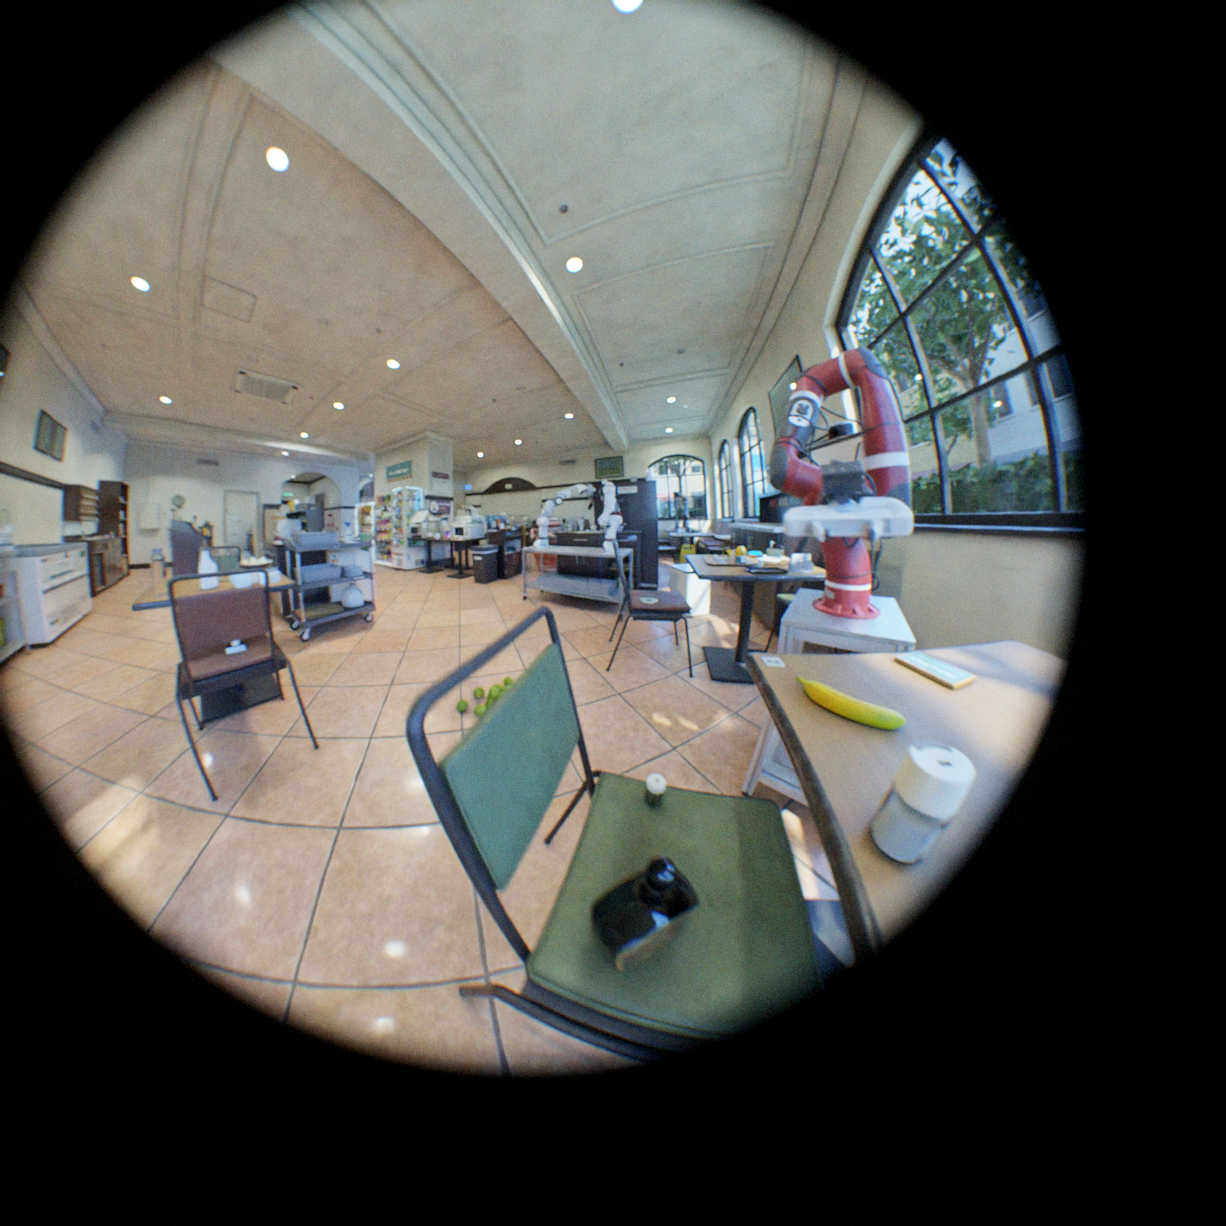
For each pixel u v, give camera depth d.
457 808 0.183
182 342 1.526
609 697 1.254
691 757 0.775
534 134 0.742
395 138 0.610
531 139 0.769
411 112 0.547
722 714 0.970
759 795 0.524
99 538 1.636
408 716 0.190
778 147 0.515
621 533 2.917
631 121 0.626
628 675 1.442
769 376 2.233
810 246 0.964
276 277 1.340
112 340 0.990
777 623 1.547
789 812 0.421
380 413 4.360
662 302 1.992
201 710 0.739
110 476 2.306
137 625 1.245
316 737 0.854
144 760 0.365
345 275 1.536
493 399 4.170
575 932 0.147
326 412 4.005
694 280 1.672
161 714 0.609
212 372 2.160
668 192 0.994
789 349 1.708
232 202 0.670
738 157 0.659
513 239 1.399
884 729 0.158
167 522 3.749
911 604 0.674
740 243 1.219
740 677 1.188
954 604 0.430
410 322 2.239
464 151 0.815
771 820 0.234
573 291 1.958
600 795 0.379
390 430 5.274
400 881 0.372
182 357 1.713
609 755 0.863
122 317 0.879
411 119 0.562
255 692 1.008
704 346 2.561
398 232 1.278
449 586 3.827
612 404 4.358
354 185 0.881
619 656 1.684
